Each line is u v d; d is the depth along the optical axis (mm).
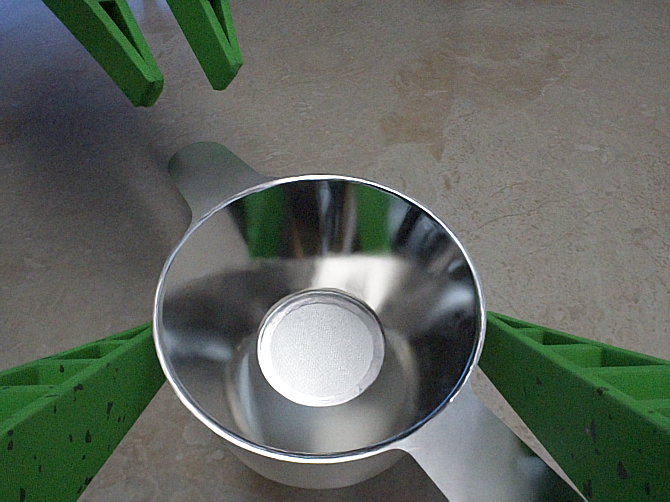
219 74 143
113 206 295
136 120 357
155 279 256
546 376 89
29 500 65
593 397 73
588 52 429
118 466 192
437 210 292
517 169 318
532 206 294
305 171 317
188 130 348
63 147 335
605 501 71
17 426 63
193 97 379
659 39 448
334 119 358
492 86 389
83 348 101
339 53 427
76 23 126
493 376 117
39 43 443
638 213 290
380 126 351
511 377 106
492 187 306
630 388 80
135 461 194
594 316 240
